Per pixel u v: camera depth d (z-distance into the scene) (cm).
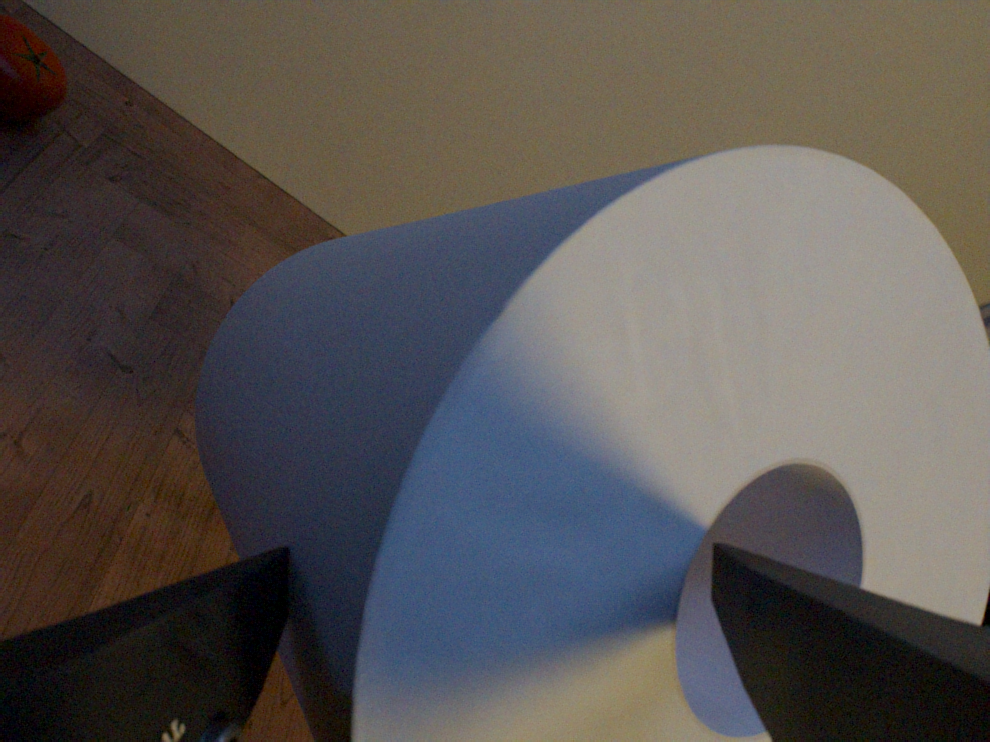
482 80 52.9
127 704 6.7
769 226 10.2
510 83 52.9
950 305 12.9
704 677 13.2
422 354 8.8
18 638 6.6
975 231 60.6
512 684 8.7
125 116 51.9
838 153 55.8
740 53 50.4
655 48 50.5
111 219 46.3
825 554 13.2
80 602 33.5
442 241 12.3
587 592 9.2
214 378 21.7
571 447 8.8
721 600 10.2
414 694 8.0
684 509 10.0
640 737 10.1
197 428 24.3
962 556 14.4
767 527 14.4
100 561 35.1
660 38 49.9
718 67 51.2
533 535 8.6
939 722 5.8
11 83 40.7
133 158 50.4
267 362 15.9
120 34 51.7
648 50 50.6
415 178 59.6
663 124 54.8
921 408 12.9
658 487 9.7
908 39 49.1
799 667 7.9
